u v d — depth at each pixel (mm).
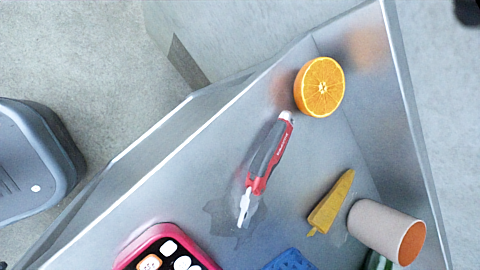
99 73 838
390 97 214
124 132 919
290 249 283
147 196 187
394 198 337
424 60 183
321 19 228
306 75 203
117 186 350
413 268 479
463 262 345
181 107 826
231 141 215
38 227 849
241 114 214
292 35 276
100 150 891
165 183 192
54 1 743
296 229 287
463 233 298
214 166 212
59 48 771
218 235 230
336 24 202
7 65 722
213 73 617
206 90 606
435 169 256
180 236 189
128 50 866
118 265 169
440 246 336
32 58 746
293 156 257
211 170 211
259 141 230
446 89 186
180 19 519
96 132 872
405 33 179
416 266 459
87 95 834
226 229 234
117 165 622
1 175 586
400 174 285
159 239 180
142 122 944
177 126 465
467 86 173
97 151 887
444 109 199
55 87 787
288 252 279
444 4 149
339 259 350
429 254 380
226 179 221
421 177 261
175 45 705
